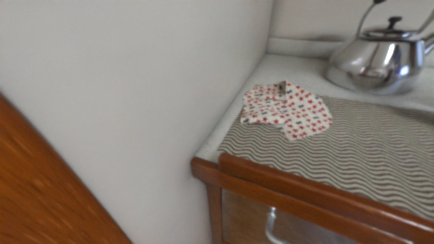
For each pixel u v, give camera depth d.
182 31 0.202
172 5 0.178
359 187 0.255
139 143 0.179
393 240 0.210
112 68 0.135
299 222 0.340
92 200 0.139
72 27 0.107
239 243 0.520
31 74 0.096
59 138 0.114
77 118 0.120
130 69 0.149
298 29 0.660
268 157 0.301
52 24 0.099
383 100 0.434
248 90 0.488
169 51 0.189
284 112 0.397
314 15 0.619
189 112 0.259
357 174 0.272
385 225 0.204
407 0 0.528
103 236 0.158
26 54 0.093
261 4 0.494
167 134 0.221
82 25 0.111
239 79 0.462
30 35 0.093
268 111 0.379
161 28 0.171
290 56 0.700
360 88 0.460
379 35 0.435
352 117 0.382
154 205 0.230
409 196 0.246
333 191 0.216
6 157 0.091
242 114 0.387
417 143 0.321
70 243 0.132
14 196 0.098
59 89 0.108
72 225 0.130
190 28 0.214
